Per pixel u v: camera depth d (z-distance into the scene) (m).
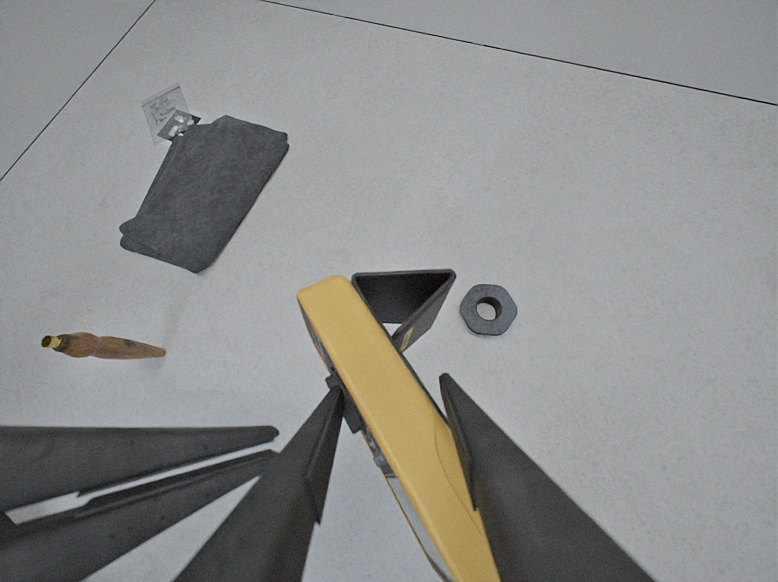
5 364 0.409
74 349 0.277
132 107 0.518
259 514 0.071
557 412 0.297
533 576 0.051
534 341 0.319
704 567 0.250
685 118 0.364
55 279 0.437
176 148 0.445
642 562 0.257
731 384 0.283
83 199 0.474
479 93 0.419
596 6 0.348
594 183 0.358
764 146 0.340
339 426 0.121
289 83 0.478
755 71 0.335
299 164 0.430
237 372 0.357
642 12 0.335
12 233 0.476
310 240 0.393
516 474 0.072
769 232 0.315
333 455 0.107
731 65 0.340
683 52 0.349
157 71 0.535
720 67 0.346
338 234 0.389
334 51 0.484
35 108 0.517
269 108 0.470
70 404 0.378
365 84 0.454
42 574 0.072
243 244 0.406
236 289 0.389
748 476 0.263
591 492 0.276
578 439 0.288
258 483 0.082
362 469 0.309
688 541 0.256
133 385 0.372
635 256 0.328
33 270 0.448
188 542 0.314
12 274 0.452
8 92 0.485
